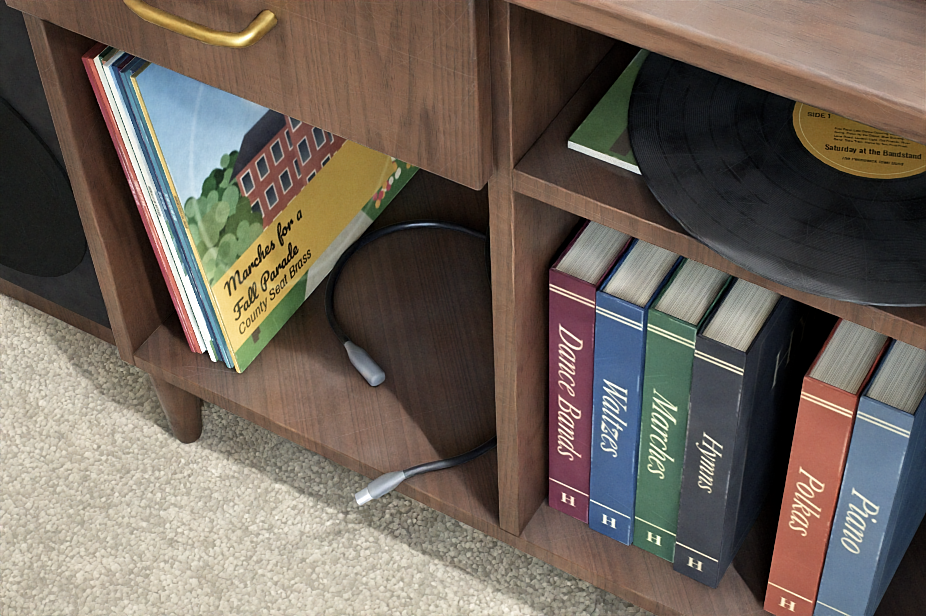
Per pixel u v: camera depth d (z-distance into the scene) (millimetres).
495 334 1189
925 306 976
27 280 1688
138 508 1561
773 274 987
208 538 1537
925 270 984
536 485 1347
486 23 977
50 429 1625
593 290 1161
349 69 1046
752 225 1013
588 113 1094
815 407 1115
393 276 1548
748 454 1237
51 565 1525
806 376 1101
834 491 1164
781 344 1196
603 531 1354
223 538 1535
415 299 1529
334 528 1539
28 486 1581
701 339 1127
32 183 1549
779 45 845
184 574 1512
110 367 1673
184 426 1582
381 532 1534
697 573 1318
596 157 1066
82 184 1350
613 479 1297
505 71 1006
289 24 1048
